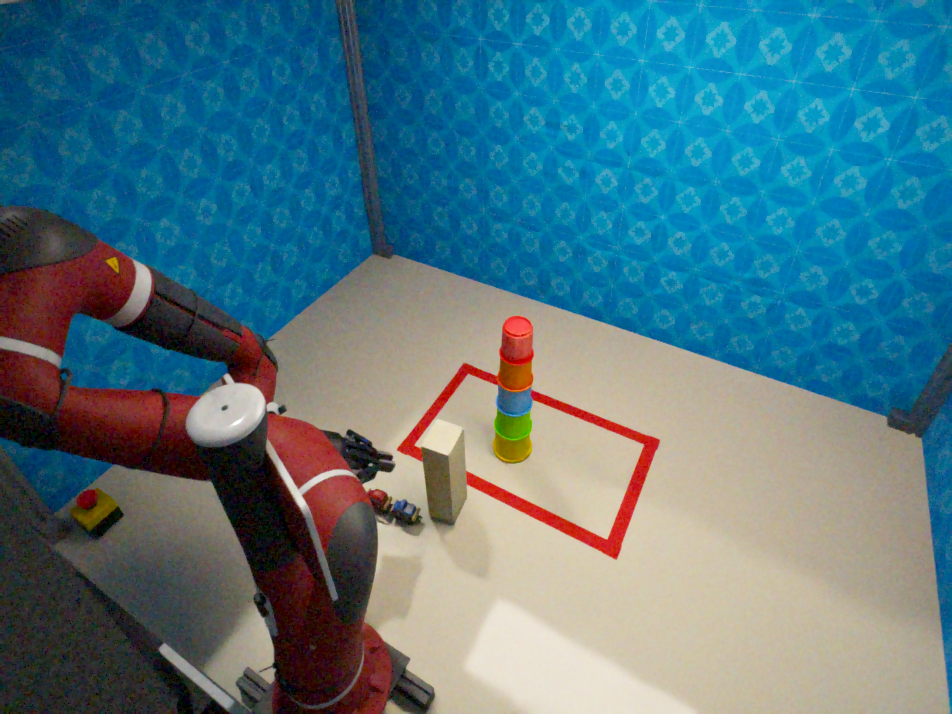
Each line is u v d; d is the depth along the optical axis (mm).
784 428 1435
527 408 1293
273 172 1574
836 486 1300
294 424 879
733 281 1484
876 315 1344
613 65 1356
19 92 1010
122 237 1243
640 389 1547
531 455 1381
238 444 565
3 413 583
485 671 1012
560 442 1410
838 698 971
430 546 1200
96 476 1337
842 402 1501
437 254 1981
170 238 1347
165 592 1128
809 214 1305
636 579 1139
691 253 1503
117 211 1218
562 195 1611
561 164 1563
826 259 1337
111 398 668
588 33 1347
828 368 1473
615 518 1245
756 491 1293
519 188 1672
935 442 1317
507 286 1894
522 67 1474
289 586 713
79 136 1114
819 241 1325
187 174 1342
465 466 1227
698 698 974
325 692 835
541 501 1281
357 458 1081
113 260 710
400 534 1222
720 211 1407
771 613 1083
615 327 1753
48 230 631
